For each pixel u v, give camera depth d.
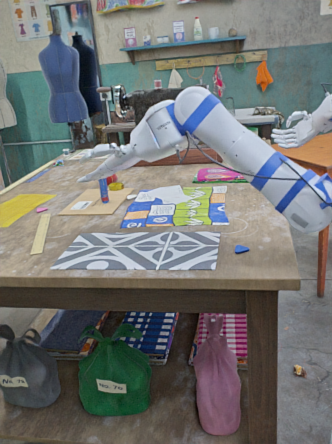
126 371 1.243
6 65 3.792
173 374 1.443
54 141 3.971
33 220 1.314
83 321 1.708
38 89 3.825
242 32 3.350
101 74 3.673
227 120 0.835
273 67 3.408
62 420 1.303
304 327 2.068
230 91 3.538
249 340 0.979
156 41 3.490
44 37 3.633
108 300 1.068
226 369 1.172
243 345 1.482
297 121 3.535
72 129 3.617
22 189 1.654
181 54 3.494
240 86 3.508
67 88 3.419
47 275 0.966
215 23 3.360
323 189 0.771
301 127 1.460
